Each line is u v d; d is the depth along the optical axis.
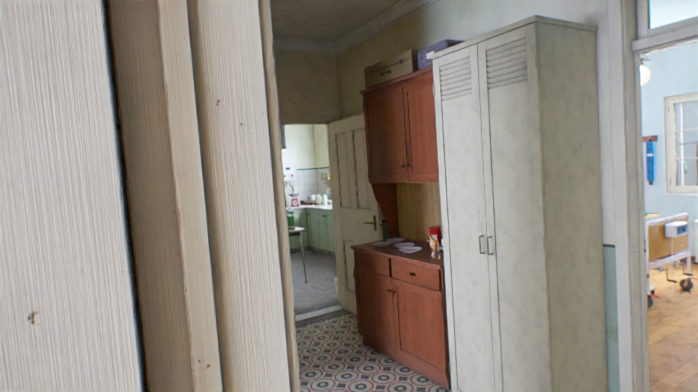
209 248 0.457
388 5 3.724
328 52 4.710
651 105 5.956
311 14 3.808
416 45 3.674
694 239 5.676
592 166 2.406
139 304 0.436
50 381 0.357
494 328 2.530
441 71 2.775
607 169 2.428
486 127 2.442
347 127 4.398
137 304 0.442
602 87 2.410
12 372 0.343
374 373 3.289
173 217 0.449
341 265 4.788
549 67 2.194
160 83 0.441
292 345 0.530
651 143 5.935
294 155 8.767
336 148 4.648
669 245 4.404
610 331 2.499
